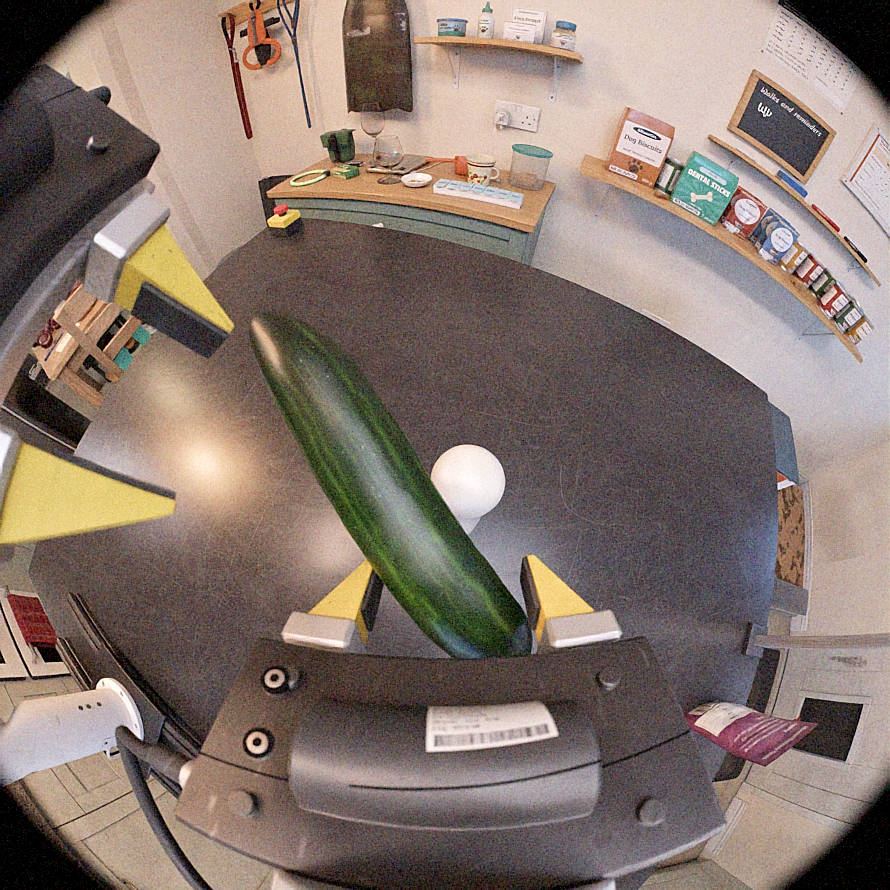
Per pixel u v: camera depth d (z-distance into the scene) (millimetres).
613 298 1089
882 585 432
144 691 250
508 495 423
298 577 367
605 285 1056
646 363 534
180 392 475
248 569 365
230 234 1089
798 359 768
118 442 427
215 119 629
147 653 288
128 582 329
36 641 388
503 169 808
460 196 669
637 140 476
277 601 351
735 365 1006
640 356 540
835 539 848
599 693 55
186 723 252
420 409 471
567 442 458
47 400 714
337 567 376
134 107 310
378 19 342
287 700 55
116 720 175
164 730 219
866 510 674
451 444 450
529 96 545
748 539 394
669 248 790
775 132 254
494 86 545
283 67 526
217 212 952
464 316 554
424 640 344
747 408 511
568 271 1080
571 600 96
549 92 511
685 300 920
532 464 442
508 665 67
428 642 343
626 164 551
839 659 504
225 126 693
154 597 328
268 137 838
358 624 95
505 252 741
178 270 54
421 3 311
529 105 573
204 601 339
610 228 843
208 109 568
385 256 630
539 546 396
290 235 684
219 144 734
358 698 58
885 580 423
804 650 754
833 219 310
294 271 611
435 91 603
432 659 70
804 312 617
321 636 82
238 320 548
